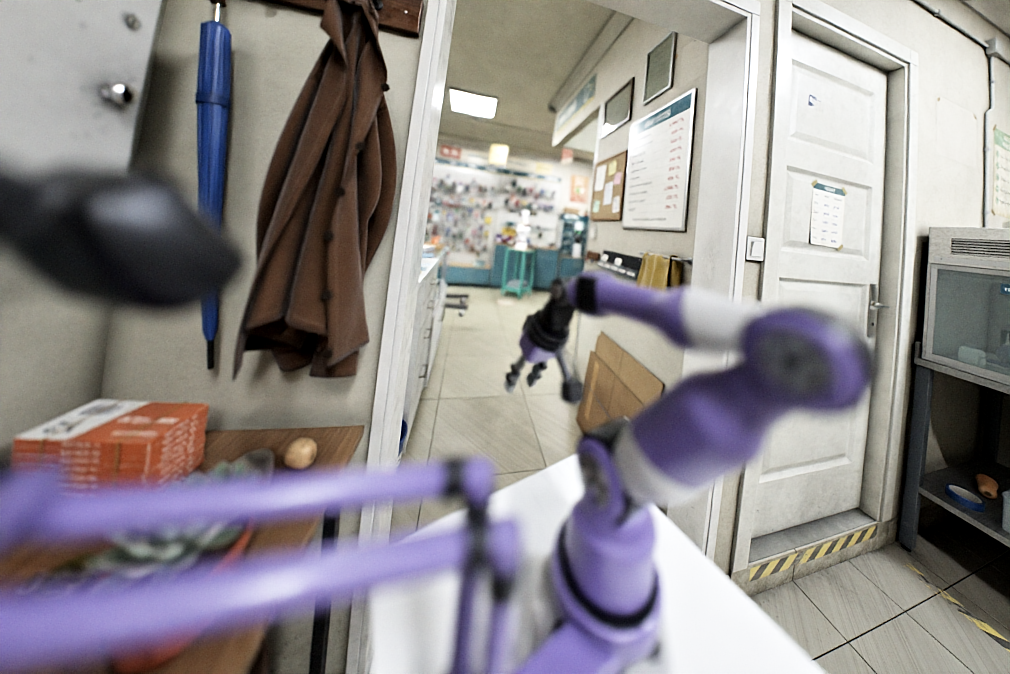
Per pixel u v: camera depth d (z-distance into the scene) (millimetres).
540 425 1654
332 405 608
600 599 241
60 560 307
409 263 647
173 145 541
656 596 256
